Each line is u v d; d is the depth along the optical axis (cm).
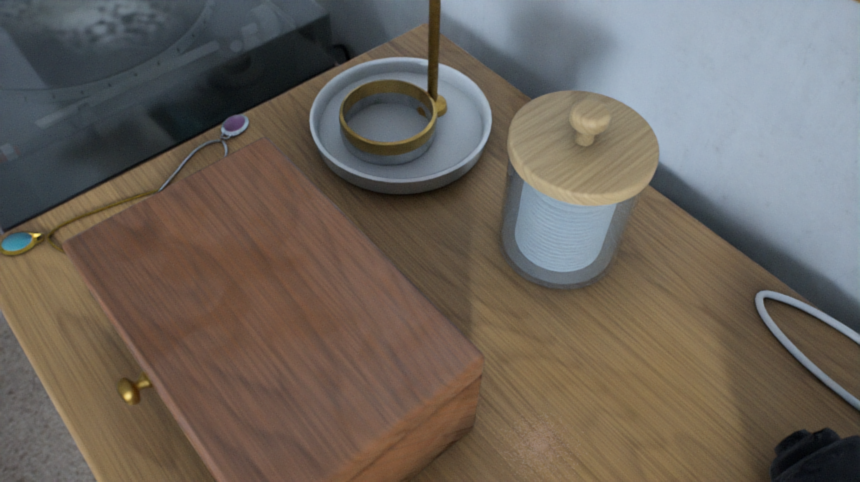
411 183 47.7
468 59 58.4
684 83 48.5
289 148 51.8
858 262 45.1
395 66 55.7
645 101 52.1
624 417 39.4
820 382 40.9
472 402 35.5
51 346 41.6
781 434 39.0
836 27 38.6
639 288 44.7
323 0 83.2
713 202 52.0
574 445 38.4
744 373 41.2
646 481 37.3
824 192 44.4
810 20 39.5
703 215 53.5
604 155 38.7
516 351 41.9
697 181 52.2
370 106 53.5
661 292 44.6
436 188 49.1
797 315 43.7
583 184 37.4
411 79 55.5
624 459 38.0
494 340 42.3
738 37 43.5
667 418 39.4
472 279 45.0
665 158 53.5
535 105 41.1
